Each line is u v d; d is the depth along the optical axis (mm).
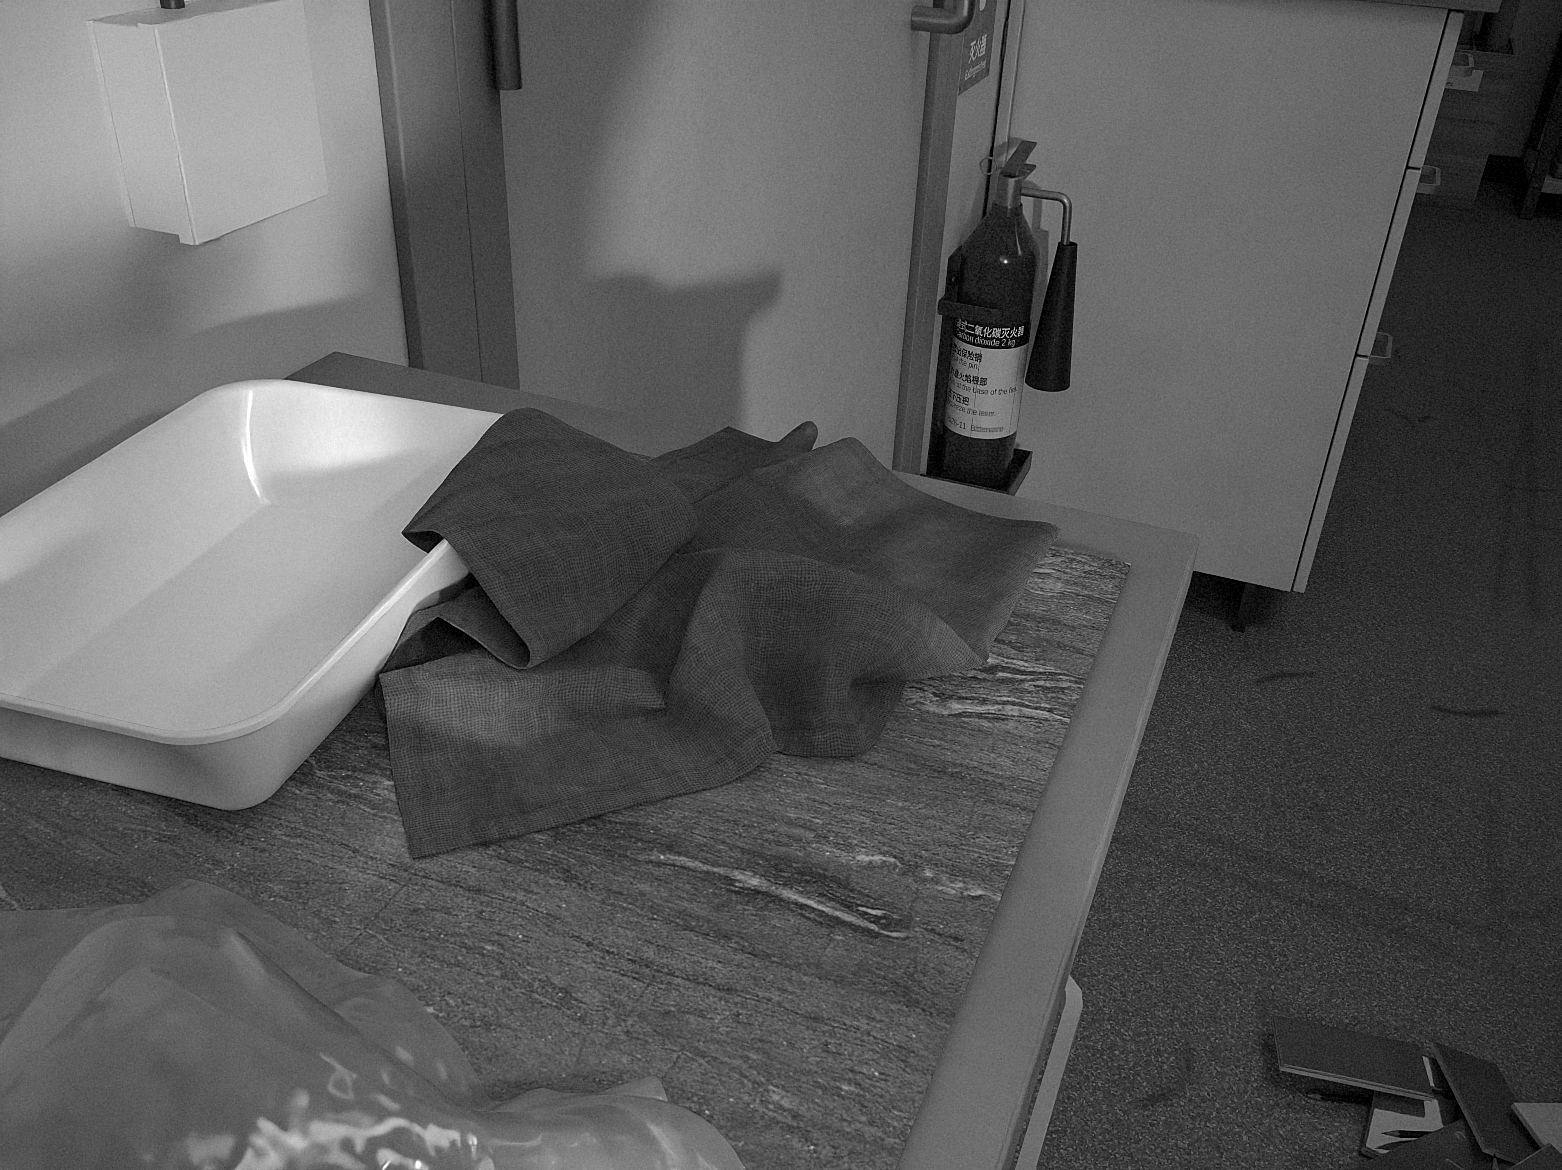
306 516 547
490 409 652
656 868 389
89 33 544
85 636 468
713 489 532
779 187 1255
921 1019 346
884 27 1422
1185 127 1851
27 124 528
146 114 552
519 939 364
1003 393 1936
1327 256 1860
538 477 487
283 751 384
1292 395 1967
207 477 531
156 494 508
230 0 591
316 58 665
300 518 545
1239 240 1894
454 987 350
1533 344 3310
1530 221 4209
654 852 395
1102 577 535
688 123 1053
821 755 431
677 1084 327
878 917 376
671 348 1119
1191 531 2125
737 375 1266
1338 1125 1396
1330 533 2464
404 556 523
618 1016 344
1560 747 1949
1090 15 1831
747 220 1204
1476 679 2086
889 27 1436
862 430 1689
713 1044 337
